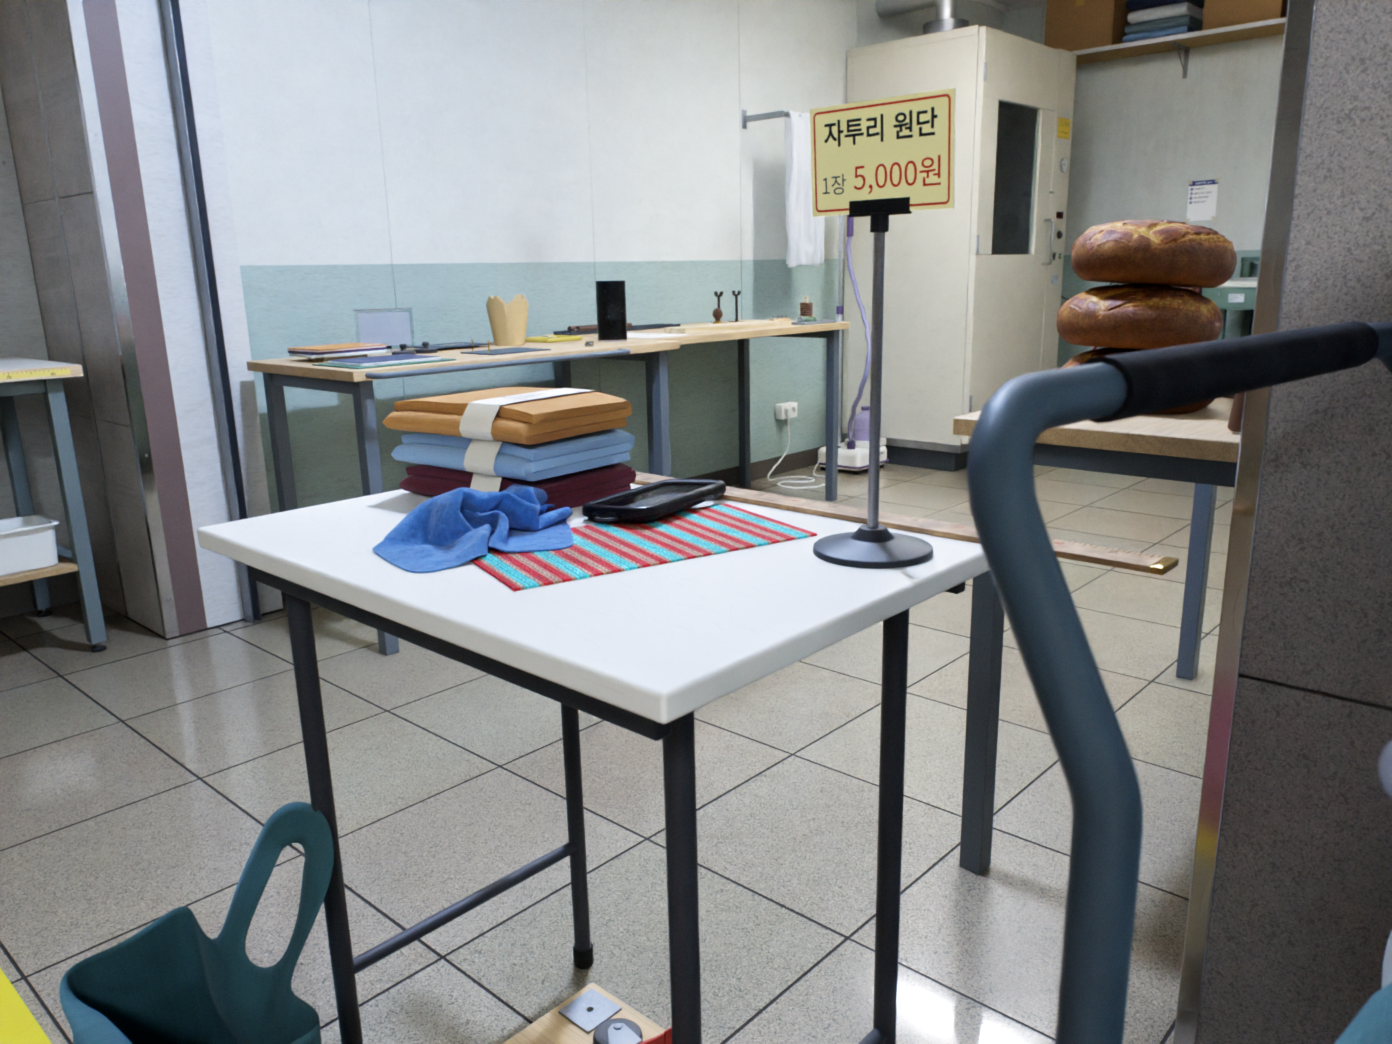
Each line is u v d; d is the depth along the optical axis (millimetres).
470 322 3690
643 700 652
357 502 1204
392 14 3297
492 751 2231
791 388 5153
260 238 3094
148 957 1206
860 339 5332
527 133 3749
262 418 3181
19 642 2978
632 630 754
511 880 1396
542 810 1982
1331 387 882
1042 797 1989
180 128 2771
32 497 3215
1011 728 2287
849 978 1495
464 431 1125
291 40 3074
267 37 3021
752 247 4770
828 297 5269
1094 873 385
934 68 4773
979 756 1695
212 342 2899
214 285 2875
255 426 3068
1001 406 410
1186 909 1636
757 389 4955
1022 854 1799
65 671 2747
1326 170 853
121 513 3025
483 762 2182
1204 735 2233
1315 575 918
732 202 4623
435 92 3451
